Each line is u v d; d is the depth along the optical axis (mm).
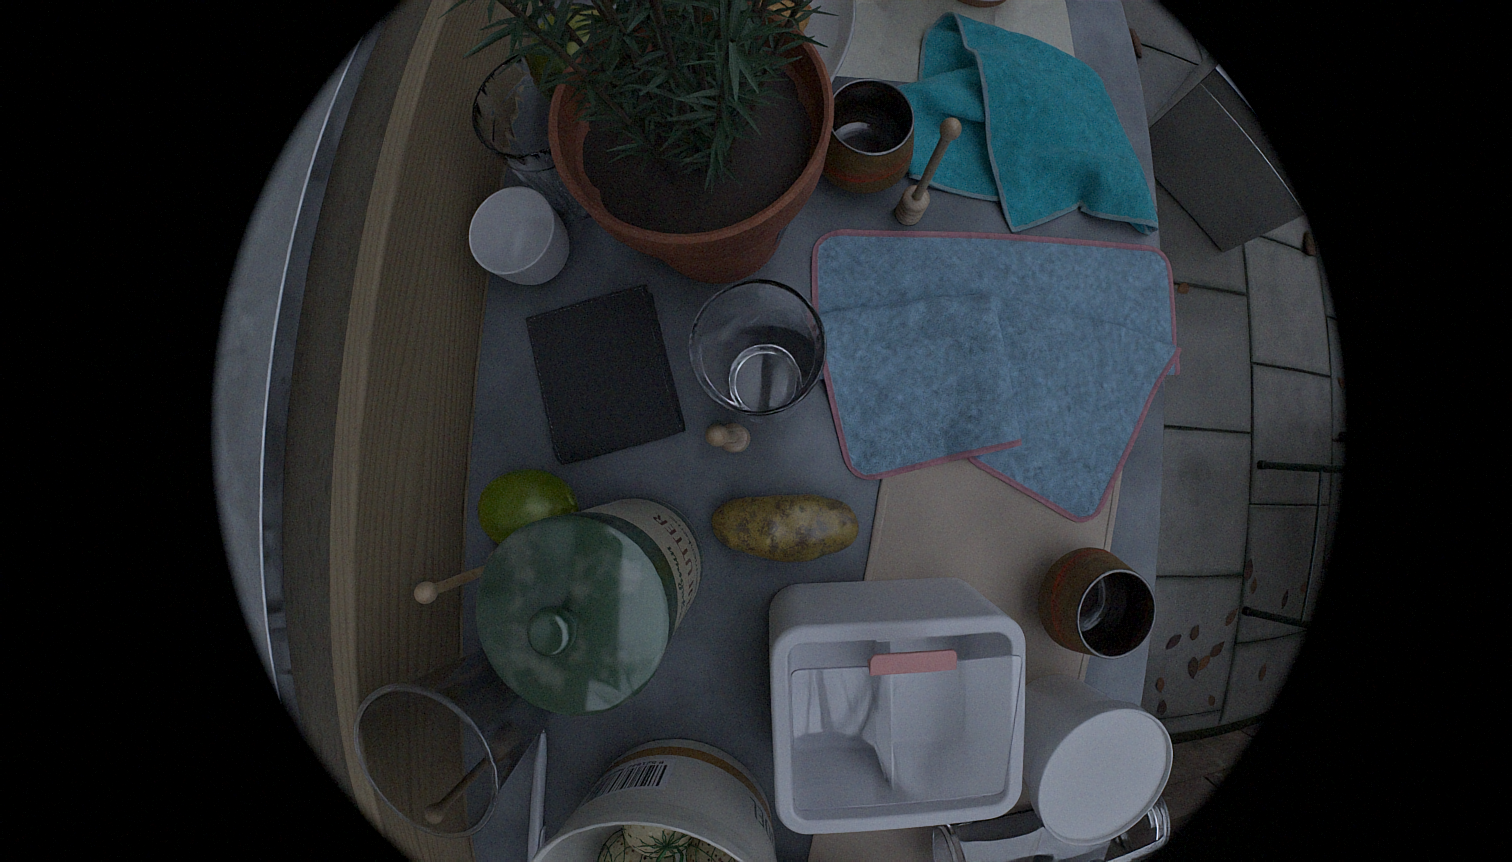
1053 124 348
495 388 365
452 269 326
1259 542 1201
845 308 364
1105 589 345
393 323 275
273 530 261
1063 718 285
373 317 259
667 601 234
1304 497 1206
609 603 231
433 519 323
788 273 368
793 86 265
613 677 229
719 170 229
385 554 277
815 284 365
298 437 318
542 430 363
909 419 359
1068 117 347
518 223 357
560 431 350
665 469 361
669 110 202
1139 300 364
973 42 357
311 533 331
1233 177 1042
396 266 272
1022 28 378
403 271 279
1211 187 1121
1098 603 345
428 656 317
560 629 209
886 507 358
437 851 298
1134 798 272
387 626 277
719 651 355
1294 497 1206
